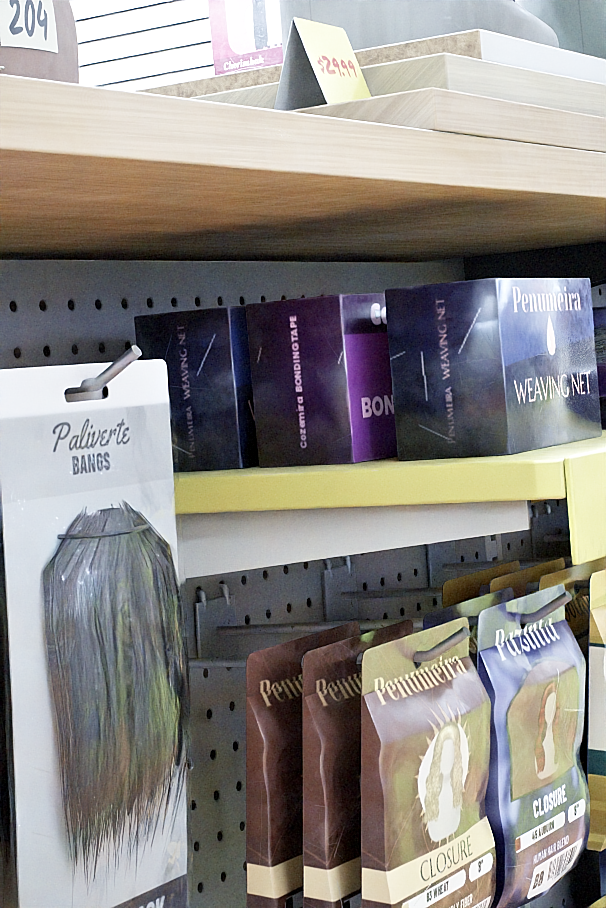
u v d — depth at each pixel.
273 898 0.988
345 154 0.803
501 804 1.061
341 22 1.118
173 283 1.199
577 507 0.874
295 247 1.237
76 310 1.116
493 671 1.062
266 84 0.983
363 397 0.991
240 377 1.027
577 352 1.024
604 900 1.412
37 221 0.892
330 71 0.917
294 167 0.768
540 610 1.099
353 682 1.008
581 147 1.011
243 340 1.032
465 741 1.013
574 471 0.873
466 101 0.898
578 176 1.006
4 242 0.999
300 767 1.007
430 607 1.462
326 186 0.838
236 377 1.024
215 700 1.215
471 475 0.896
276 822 0.990
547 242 1.423
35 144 0.632
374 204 0.954
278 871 0.991
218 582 1.224
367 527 0.941
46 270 1.094
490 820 1.064
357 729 0.988
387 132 0.834
